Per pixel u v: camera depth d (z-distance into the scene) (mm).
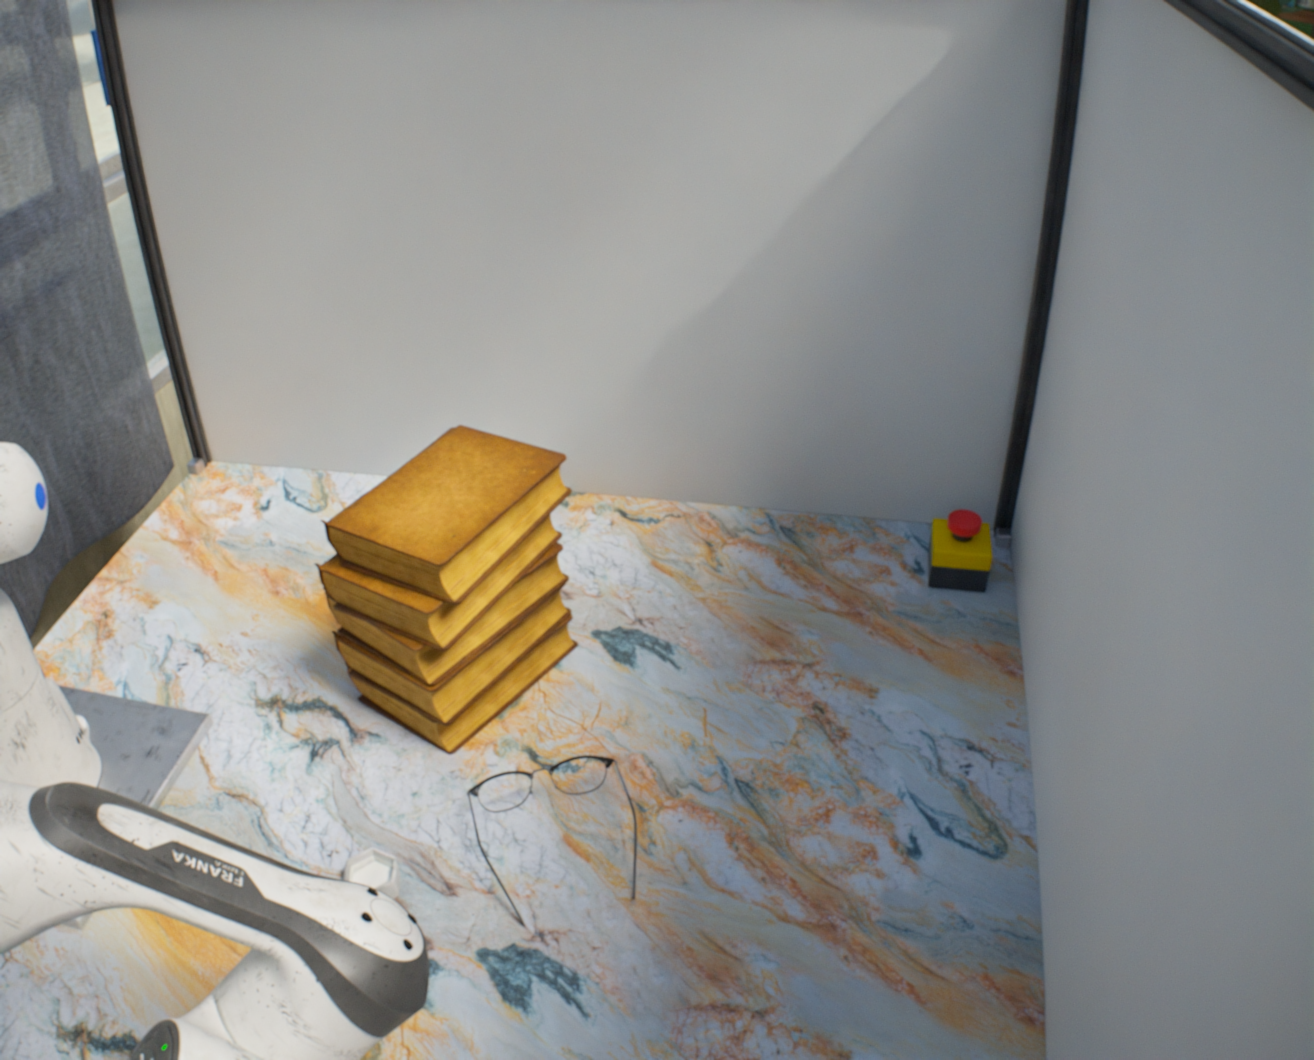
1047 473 1131
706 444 1392
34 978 862
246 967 619
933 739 1087
